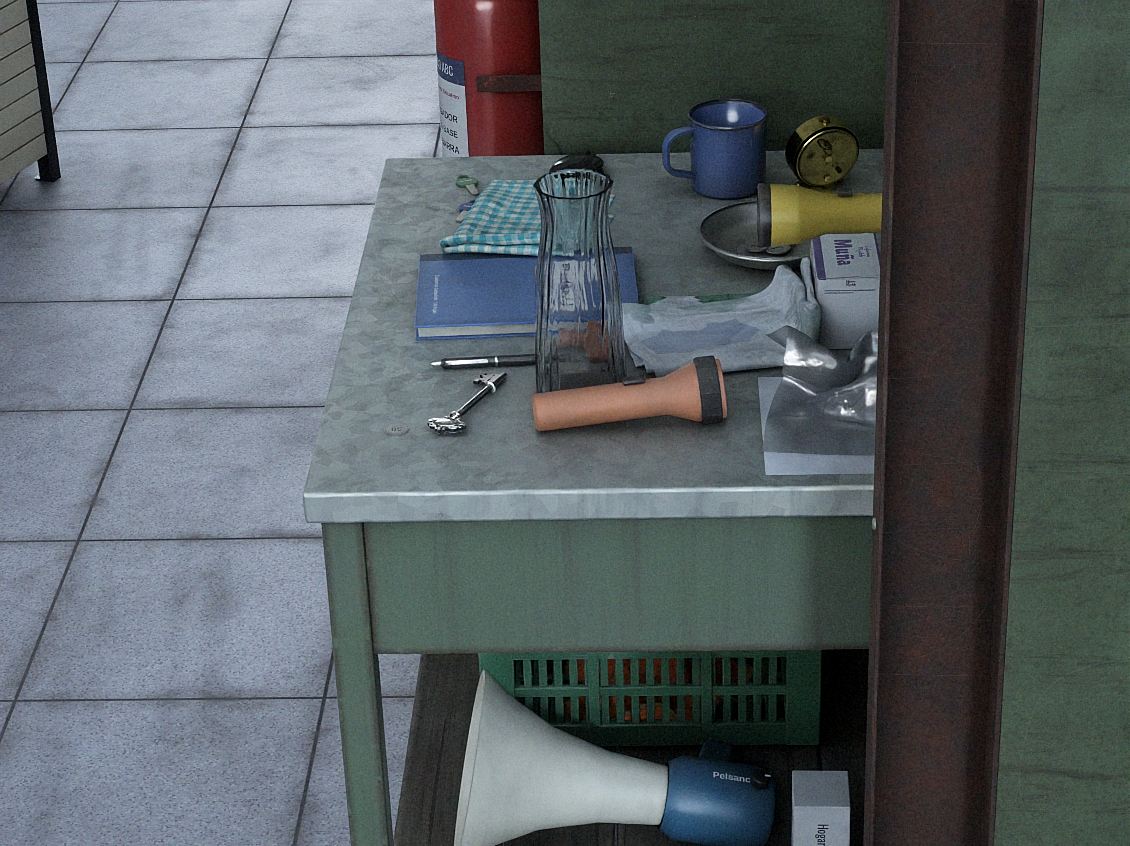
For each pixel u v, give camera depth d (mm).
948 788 2105
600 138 2752
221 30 5488
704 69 2711
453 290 2380
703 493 2063
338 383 2251
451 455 2126
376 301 2402
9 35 4541
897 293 1889
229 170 4769
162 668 3259
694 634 2146
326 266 4362
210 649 3296
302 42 5401
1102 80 1757
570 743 2486
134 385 3982
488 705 2440
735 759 2667
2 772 3067
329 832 2940
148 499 3655
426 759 2685
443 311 2340
